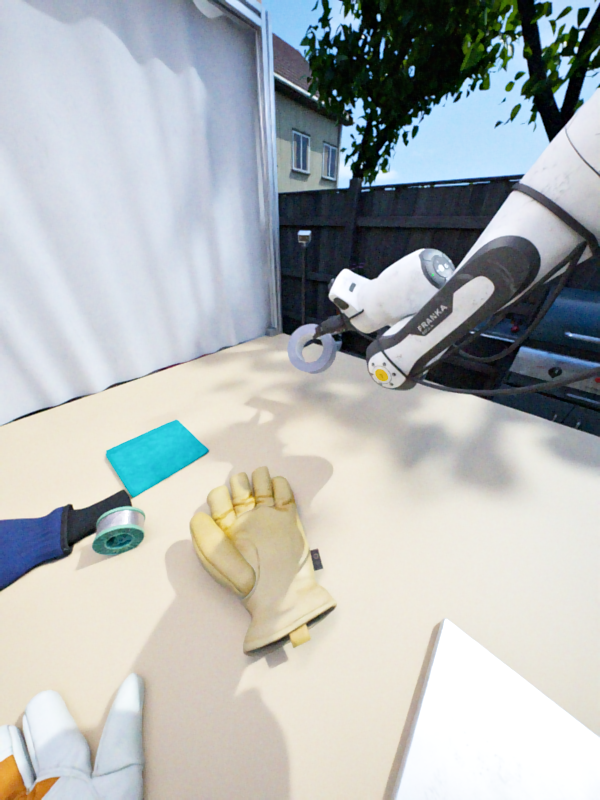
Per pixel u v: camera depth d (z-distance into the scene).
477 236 1.853
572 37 2.968
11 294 0.573
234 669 0.292
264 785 0.232
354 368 0.944
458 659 0.293
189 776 0.235
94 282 0.670
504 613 0.343
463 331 0.293
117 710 0.249
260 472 0.477
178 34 0.620
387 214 2.167
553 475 0.544
